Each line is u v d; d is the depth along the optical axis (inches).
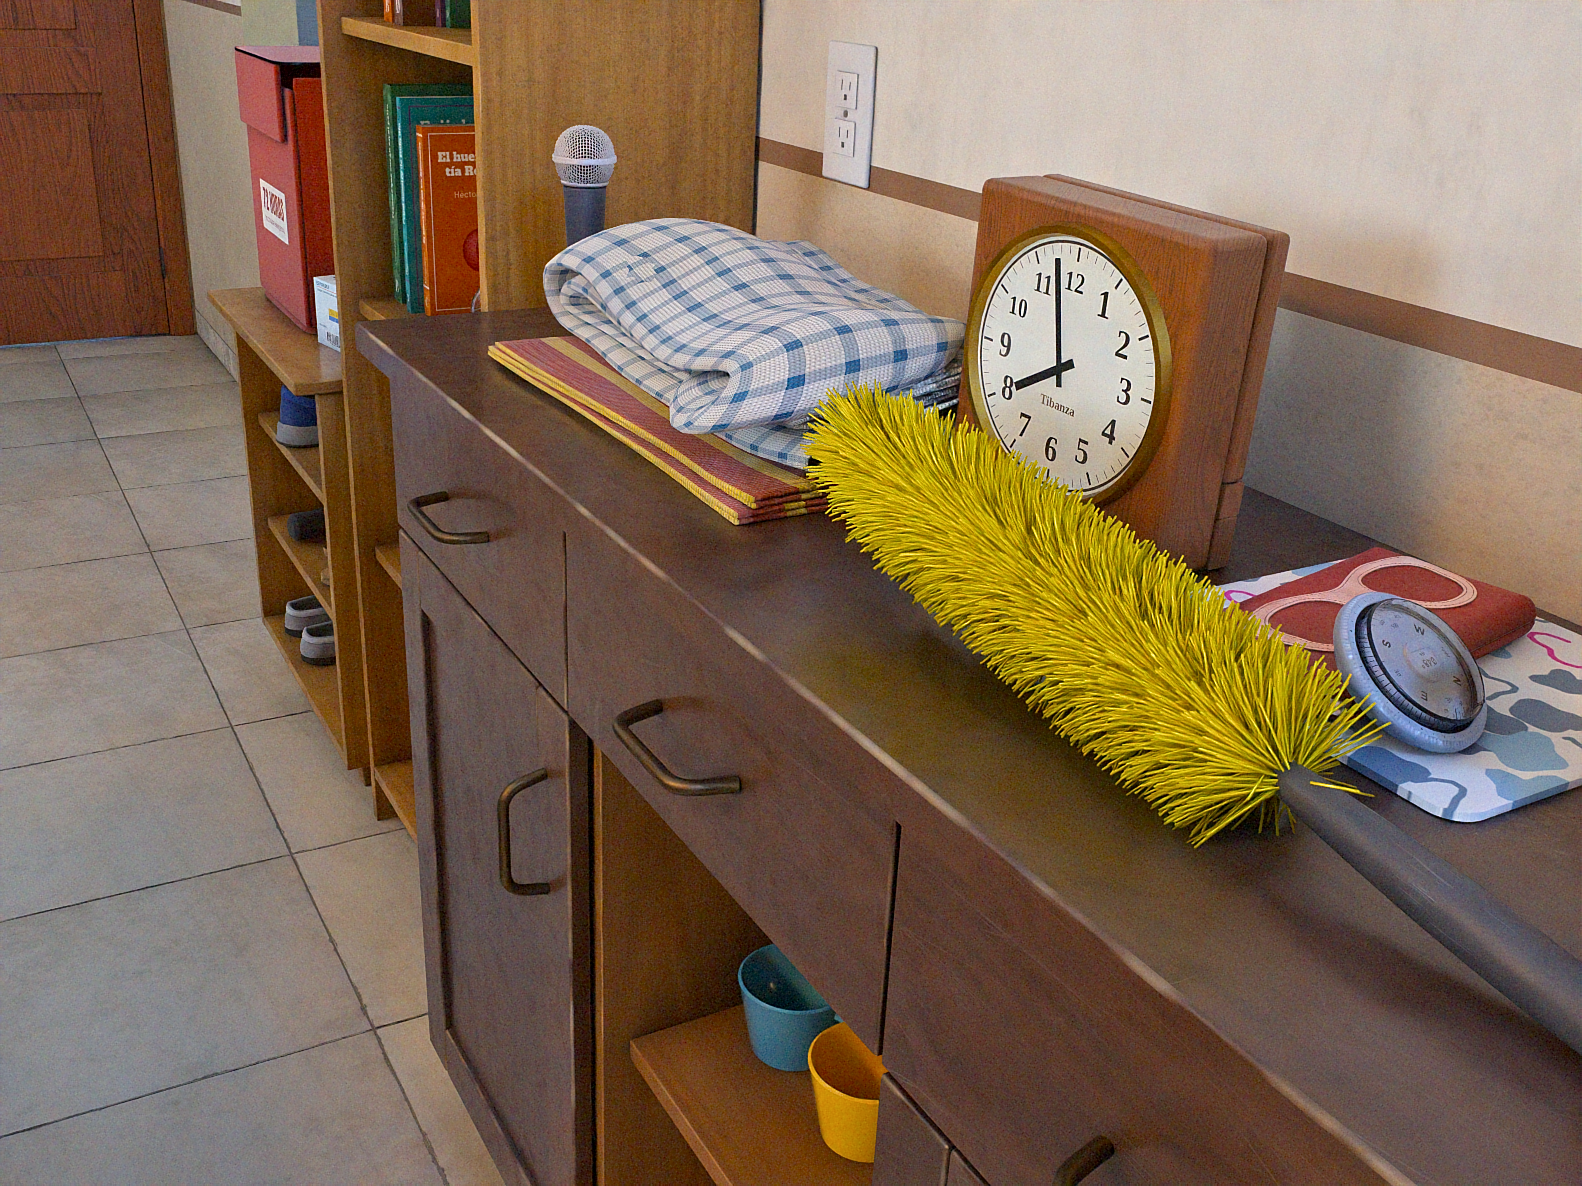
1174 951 19.68
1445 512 33.20
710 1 53.86
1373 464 34.68
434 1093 64.25
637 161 54.68
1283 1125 17.48
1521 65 29.99
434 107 67.46
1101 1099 21.86
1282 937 20.06
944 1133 25.94
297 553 93.36
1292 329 36.12
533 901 45.75
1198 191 38.05
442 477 46.11
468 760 49.60
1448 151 31.72
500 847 41.90
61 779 86.23
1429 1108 17.12
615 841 41.40
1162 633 22.92
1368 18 32.90
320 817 83.77
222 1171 59.63
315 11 150.12
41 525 121.97
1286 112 35.26
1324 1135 16.93
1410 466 33.81
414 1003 69.56
